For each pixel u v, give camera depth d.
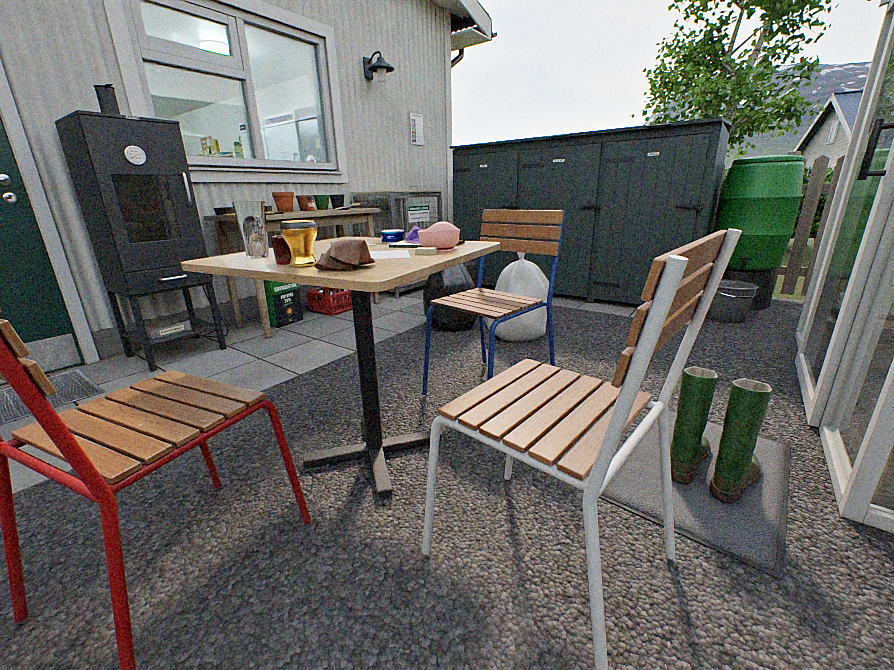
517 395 0.923
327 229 3.535
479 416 0.841
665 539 1.005
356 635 0.864
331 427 1.643
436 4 4.144
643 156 2.806
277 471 1.388
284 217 2.590
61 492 1.314
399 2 3.740
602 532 1.107
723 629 0.857
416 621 0.889
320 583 0.982
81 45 2.102
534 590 0.951
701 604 0.909
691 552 1.039
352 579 0.990
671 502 0.970
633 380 0.535
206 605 0.936
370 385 1.355
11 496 0.853
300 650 0.838
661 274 0.485
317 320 3.065
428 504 0.980
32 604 0.949
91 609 0.934
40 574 1.026
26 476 1.395
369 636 0.861
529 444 0.748
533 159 3.271
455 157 3.695
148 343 2.186
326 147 3.447
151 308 2.564
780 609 0.894
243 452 1.497
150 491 1.308
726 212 2.971
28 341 2.135
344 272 0.898
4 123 1.935
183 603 0.942
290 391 1.957
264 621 0.898
